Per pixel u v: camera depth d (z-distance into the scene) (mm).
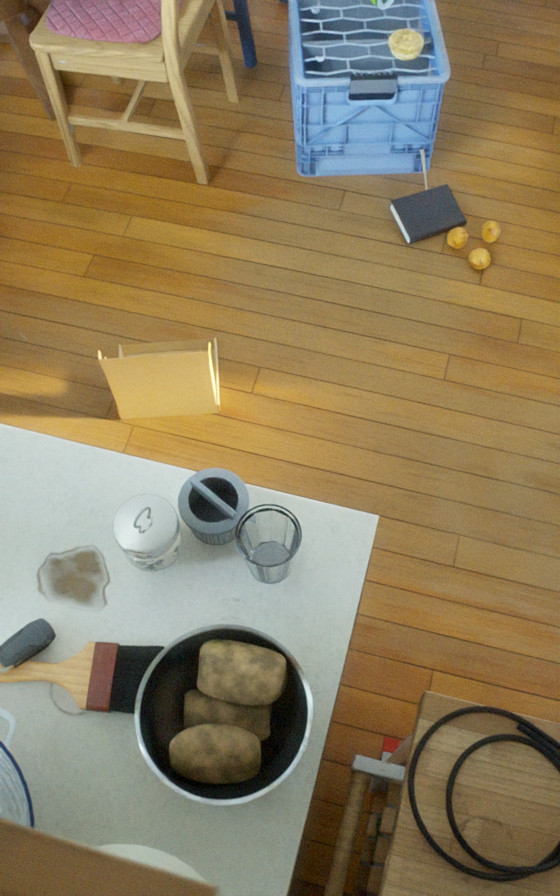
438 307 2306
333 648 979
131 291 2349
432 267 2368
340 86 2239
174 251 2411
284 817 895
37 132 2648
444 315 2293
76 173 2560
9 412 2181
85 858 338
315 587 1012
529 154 2565
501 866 891
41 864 336
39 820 897
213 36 2845
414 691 1843
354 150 2449
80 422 2164
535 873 893
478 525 2016
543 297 2316
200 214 2472
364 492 2061
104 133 2637
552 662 1864
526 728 959
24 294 2353
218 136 2619
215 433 2142
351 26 2505
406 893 888
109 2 2189
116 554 1036
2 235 2454
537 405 2162
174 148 2599
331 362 2231
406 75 2411
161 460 2110
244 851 880
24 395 2203
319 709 947
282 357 2241
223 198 2499
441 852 899
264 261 2388
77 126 2655
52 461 1095
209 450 2120
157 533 948
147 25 2141
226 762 860
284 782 912
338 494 2060
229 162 2566
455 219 2407
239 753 862
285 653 904
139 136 2627
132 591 1014
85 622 997
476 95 2689
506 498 2046
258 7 2915
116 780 915
